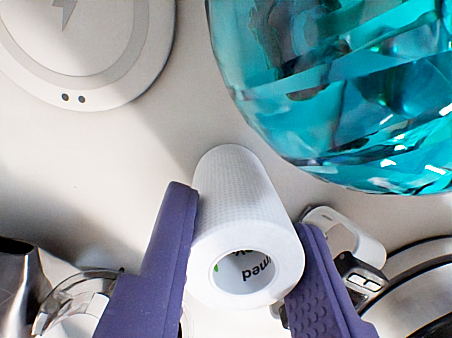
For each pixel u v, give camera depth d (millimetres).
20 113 121
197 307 198
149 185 145
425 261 167
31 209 146
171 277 56
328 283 77
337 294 74
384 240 182
